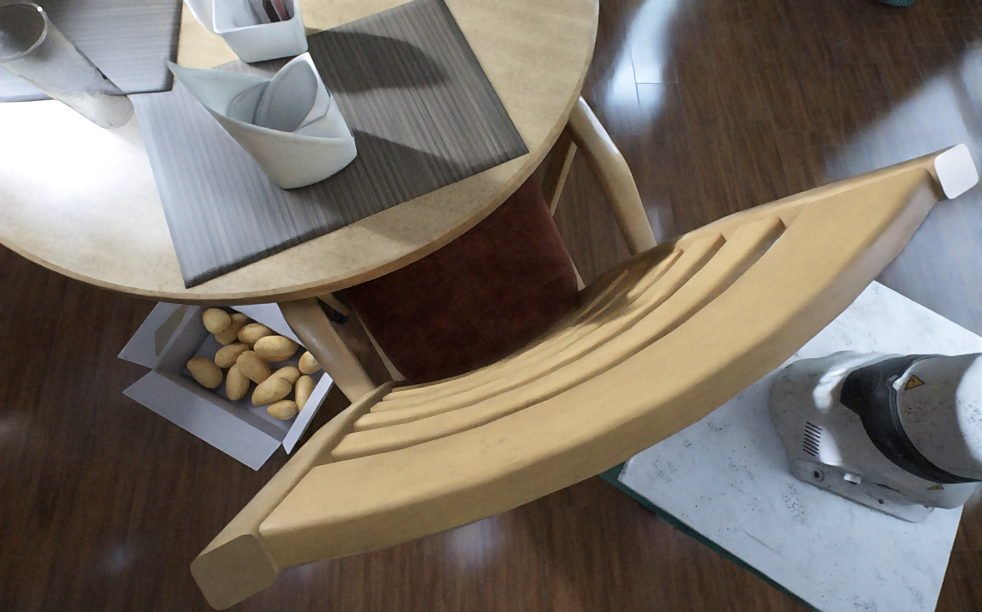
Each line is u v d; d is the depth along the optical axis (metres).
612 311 0.415
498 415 0.274
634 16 1.494
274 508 0.190
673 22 1.489
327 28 0.542
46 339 1.139
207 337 1.146
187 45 0.531
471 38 0.543
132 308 1.167
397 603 0.985
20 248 0.452
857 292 0.209
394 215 0.471
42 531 1.012
